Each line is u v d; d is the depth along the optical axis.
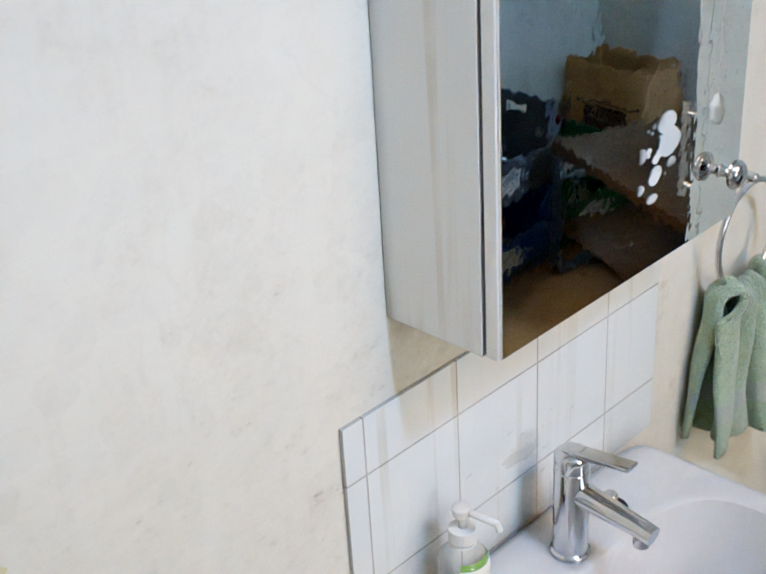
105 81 0.939
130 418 1.056
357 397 1.272
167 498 1.116
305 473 1.247
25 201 0.919
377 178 1.197
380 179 1.194
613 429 1.687
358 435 1.281
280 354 1.169
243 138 1.057
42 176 0.923
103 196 0.969
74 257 0.965
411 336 1.309
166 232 1.025
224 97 1.028
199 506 1.149
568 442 1.471
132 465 1.073
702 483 1.636
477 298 1.157
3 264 0.921
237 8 1.011
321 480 1.269
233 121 1.043
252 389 1.155
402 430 1.334
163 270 1.035
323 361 1.217
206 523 1.162
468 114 1.078
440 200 1.144
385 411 1.302
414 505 1.392
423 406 1.349
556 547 1.516
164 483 1.107
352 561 1.339
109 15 0.925
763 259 1.779
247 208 1.084
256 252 1.107
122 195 0.982
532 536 1.560
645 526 1.416
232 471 1.168
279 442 1.204
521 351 1.461
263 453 1.192
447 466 1.418
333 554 1.320
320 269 1.175
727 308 1.792
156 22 0.957
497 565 1.515
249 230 1.093
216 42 1.006
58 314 0.970
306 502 1.262
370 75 1.148
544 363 1.507
